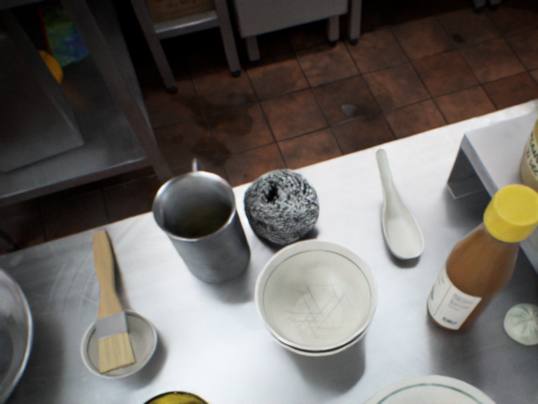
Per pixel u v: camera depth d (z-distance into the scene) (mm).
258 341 486
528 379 476
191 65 1754
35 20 1488
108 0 1527
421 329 494
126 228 533
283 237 496
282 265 450
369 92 1720
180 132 1636
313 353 422
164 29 1482
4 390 418
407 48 1805
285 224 485
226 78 1732
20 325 466
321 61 1772
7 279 457
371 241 532
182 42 1797
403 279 515
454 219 545
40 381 467
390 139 1641
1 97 1094
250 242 529
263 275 432
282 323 456
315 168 568
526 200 322
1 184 1257
